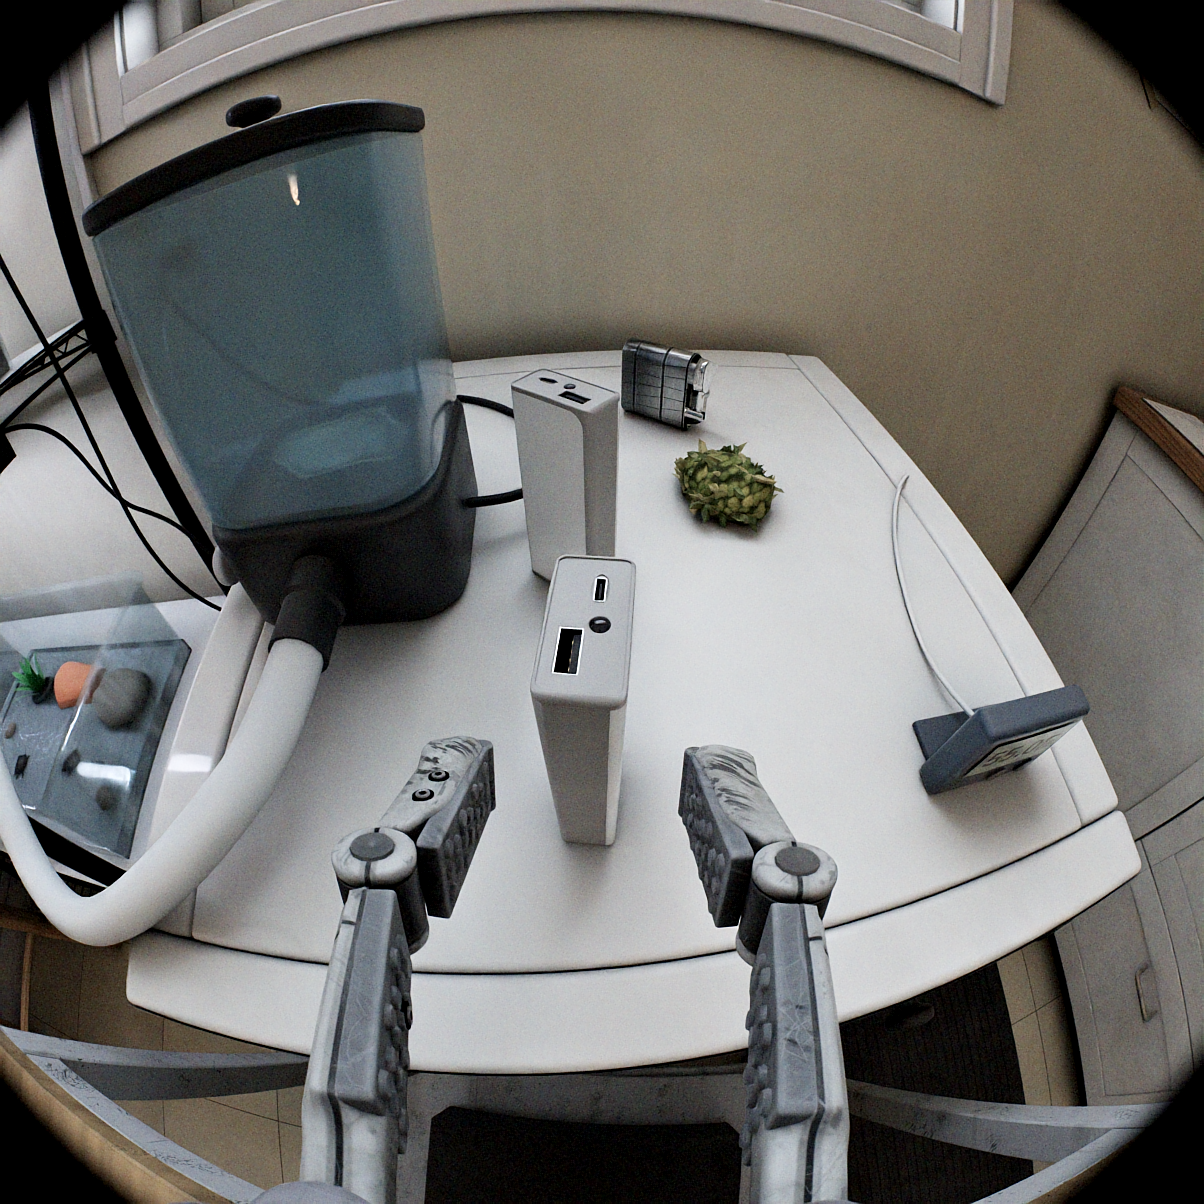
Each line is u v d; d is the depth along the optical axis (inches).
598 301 18.91
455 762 3.52
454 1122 18.18
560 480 8.87
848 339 20.46
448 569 10.08
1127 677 23.01
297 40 8.73
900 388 22.37
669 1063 5.58
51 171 7.73
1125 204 12.51
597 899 7.07
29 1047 3.39
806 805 7.92
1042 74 9.01
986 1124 6.32
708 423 15.57
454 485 9.95
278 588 9.27
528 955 6.49
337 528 8.47
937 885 6.77
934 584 11.14
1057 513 29.55
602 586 5.38
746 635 10.25
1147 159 9.97
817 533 12.25
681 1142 17.57
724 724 8.98
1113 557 24.02
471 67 11.38
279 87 10.28
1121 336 18.54
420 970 6.31
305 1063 12.66
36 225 9.94
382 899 2.14
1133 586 22.43
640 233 16.88
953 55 9.57
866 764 8.33
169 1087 6.47
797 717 9.02
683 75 12.12
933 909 6.51
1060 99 9.64
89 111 7.28
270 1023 5.35
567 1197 15.39
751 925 2.46
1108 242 14.50
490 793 3.96
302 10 7.96
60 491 20.34
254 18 7.56
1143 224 12.95
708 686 9.50
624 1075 23.39
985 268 17.15
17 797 6.73
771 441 14.97
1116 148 10.35
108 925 5.05
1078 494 26.50
